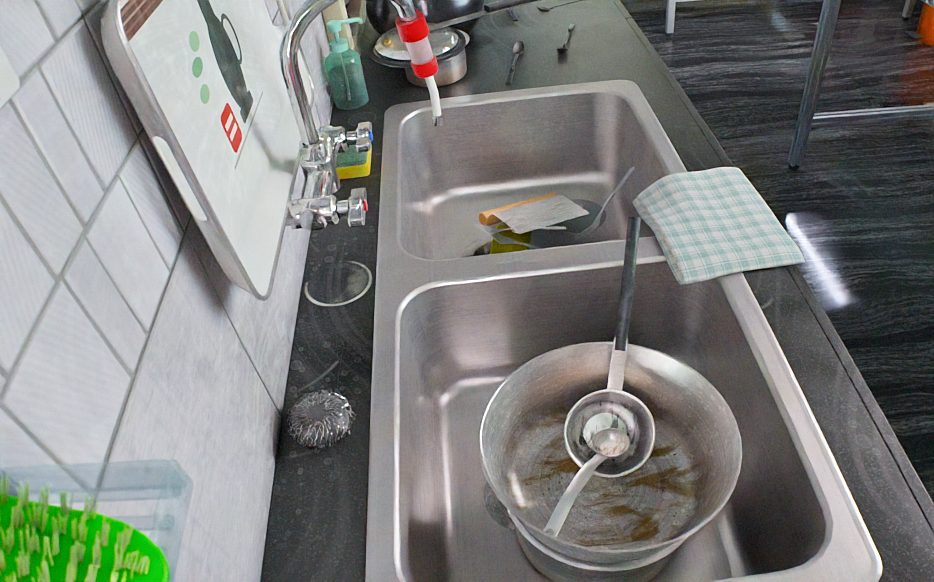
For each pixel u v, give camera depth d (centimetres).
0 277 32.1
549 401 79.4
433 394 97.1
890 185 218.3
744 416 77.6
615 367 74.7
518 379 75.1
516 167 132.1
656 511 70.8
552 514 67.5
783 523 67.8
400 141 115.8
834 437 64.9
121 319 43.7
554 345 96.8
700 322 90.0
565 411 80.6
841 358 71.9
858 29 309.1
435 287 88.7
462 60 127.9
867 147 235.8
